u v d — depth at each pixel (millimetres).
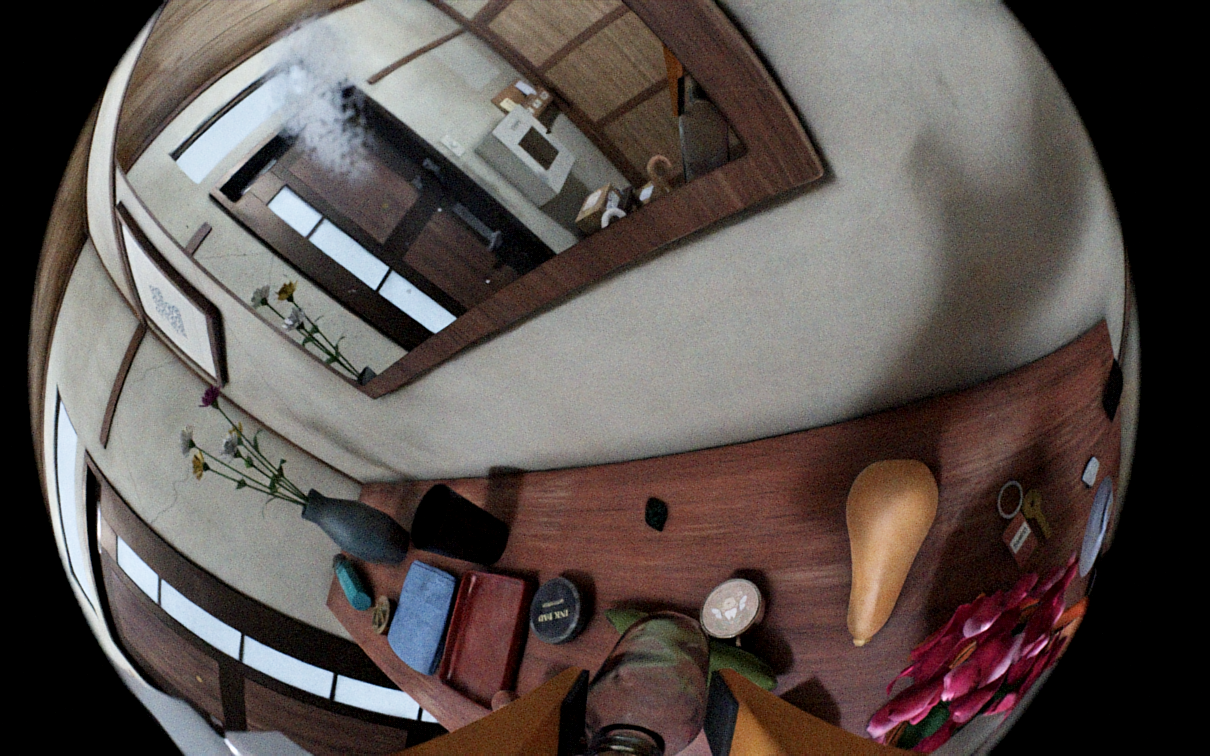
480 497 597
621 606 341
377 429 582
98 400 404
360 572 773
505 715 55
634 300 246
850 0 74
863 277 185
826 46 99
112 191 170
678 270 219
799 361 254
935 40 64
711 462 367
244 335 435
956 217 131
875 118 115
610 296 248
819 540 256
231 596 649
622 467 440
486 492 593
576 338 289
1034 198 84
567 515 456
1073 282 88
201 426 741
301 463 959
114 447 446
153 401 616
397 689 981
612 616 316
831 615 215
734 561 296
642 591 337
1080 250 63
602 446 432
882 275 179
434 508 511
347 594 650
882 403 267
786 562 265
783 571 263
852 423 285
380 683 949
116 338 500
